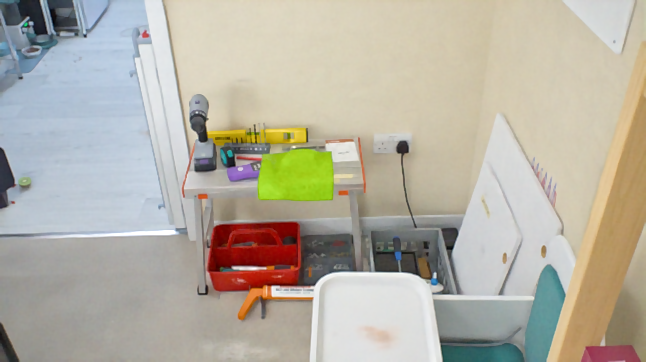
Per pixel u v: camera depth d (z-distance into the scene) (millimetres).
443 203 2527
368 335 1284
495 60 2073
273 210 2526
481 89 2230
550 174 1608
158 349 2125
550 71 1589
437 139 2348
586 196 1395
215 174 2106
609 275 578
